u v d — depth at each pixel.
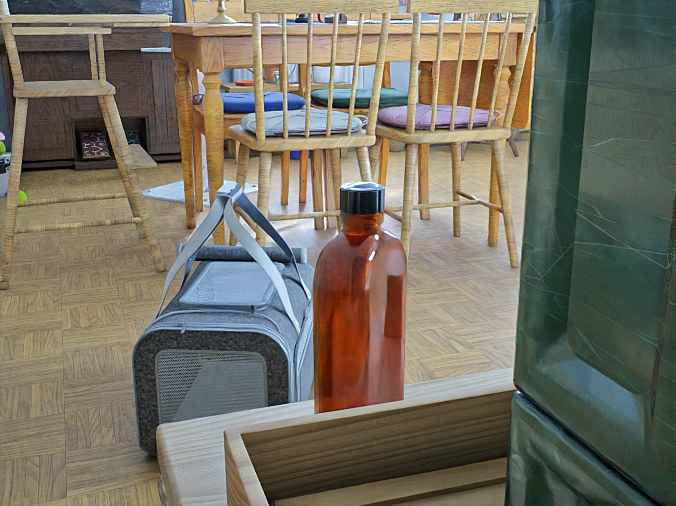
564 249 0.286
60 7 4.032
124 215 3.249
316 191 2.995
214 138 2.361
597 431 0.270
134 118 4.521
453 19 4.725
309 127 2.296
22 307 2.226
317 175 2.984
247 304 1.451
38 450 1.494
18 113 2.316
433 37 2.502
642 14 0.239
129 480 1.396
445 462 0.533
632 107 0.247
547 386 0.297
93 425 1.584
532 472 0.317
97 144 4.308
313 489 0.506
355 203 0.540
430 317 2.146
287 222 3.133
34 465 1.444
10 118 4.031
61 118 4.127
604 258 0.268
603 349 0.273
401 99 3.022
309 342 1.630
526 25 2.323
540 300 0.297
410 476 0.497
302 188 3.428
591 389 0.276
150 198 3.550
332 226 3.045
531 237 0.298
